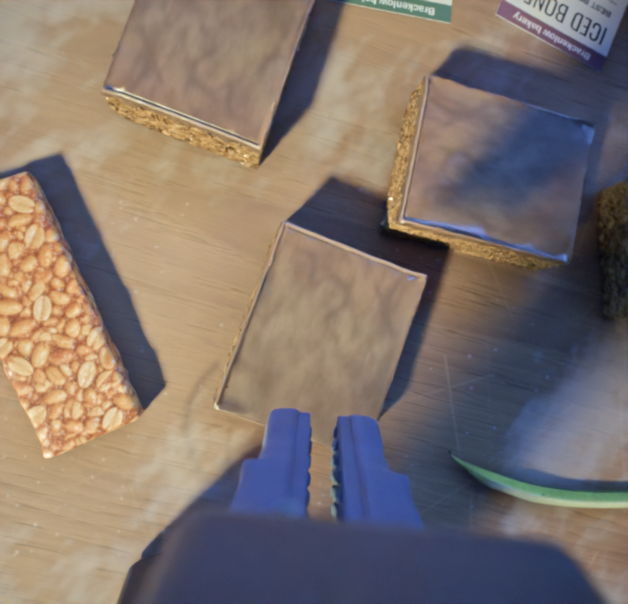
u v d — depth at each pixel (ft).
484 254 0.937
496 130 0.868
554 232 0.880
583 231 0.994
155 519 0.859
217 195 0.888
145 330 0.864
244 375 0.794
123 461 0.853
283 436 0.446
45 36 0.851
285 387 0.802
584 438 0.983
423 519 0.930
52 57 0.852
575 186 0.888
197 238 0.881
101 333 0.809
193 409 0.873
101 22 0.866
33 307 0.793
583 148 0.892
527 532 0.960
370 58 0.937
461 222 0.856
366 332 0.824
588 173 0.999
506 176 0.868
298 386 0.805
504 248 0.871
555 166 0.883
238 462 0.882
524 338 0.969
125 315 0.860
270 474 0.380
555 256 0.885
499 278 0.965
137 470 0.856
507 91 0.977
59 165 0.850
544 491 0.942
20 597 0.824
